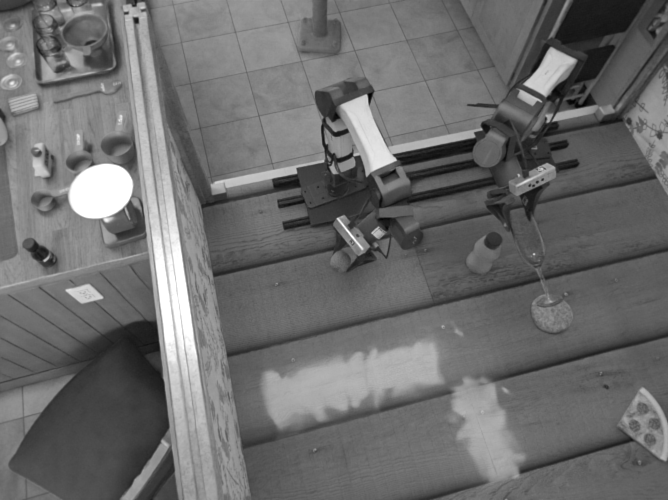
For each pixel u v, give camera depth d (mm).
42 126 1613
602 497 1241
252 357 1366
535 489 1246
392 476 1253
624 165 1634
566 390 1344
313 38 2975
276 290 1444
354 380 1346
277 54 2965
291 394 1329
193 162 1383
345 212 1519
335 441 1284
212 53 2960
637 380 1357
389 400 1326
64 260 1429
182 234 809
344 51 2982
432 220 1543
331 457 1268
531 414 1318
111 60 1726
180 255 766
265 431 1291
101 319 1820
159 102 882
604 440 1295
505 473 1260
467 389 1341
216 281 1453
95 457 1630
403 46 3005
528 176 1043
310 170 1577
